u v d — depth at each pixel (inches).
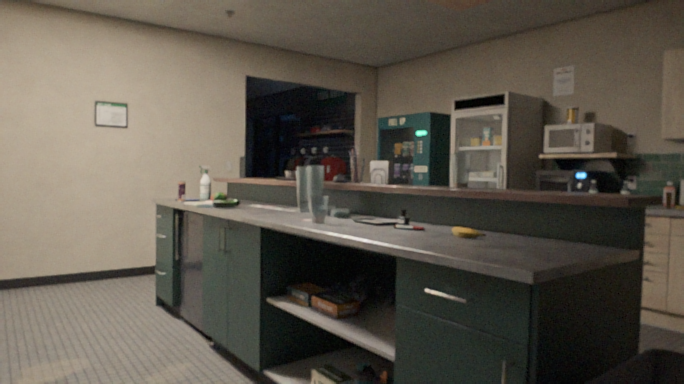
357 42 221.80
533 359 47.68
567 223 69.93
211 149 215.40
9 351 112.69
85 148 184.34
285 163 316.75
